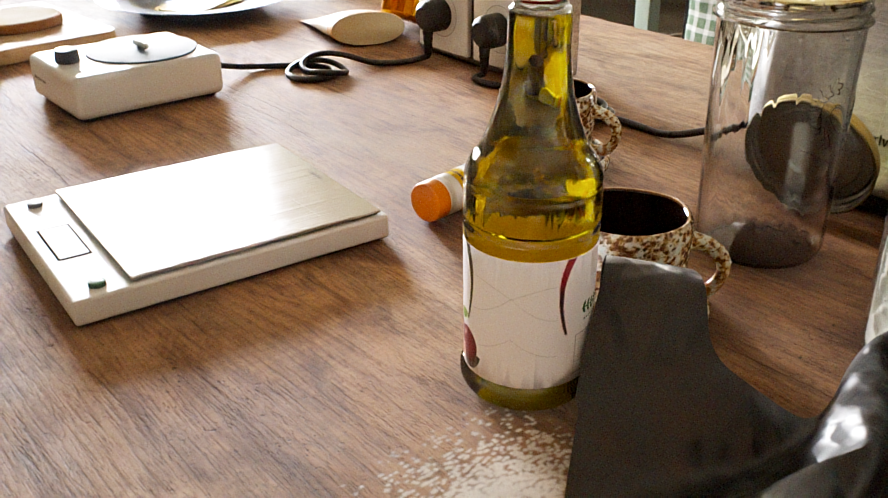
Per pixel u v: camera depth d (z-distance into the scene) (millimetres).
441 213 687
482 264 461
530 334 466
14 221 655
